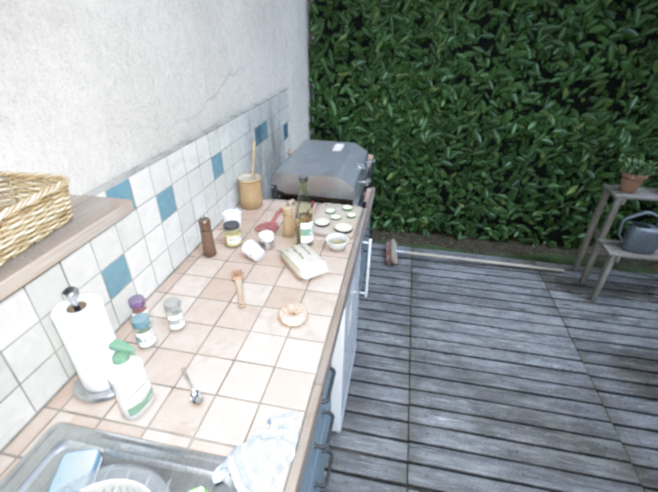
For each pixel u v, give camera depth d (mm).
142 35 1132
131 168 1148
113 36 1024
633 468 1689
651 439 1807
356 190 1967
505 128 2920
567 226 3228
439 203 3374
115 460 799
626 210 3140
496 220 3407
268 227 1659
